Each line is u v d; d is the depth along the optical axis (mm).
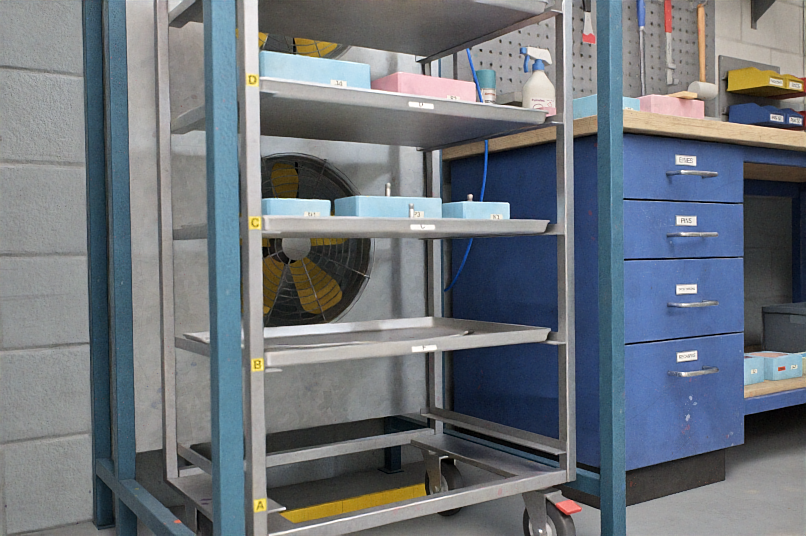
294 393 1791
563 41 1487
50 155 1726
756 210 3128
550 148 1910
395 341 1460
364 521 1262
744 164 2461
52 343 1733
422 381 1981
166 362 1523
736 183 1966
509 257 2046
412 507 1311
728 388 1958
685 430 1870
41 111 1715
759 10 3074
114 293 1552
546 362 1939
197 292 1667
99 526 1741
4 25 1674
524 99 2215
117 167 1551
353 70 1343
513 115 1462
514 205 2025
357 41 1674
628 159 1753
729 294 1956
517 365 2030
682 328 1860
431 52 1773
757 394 2074
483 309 2141
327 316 1879
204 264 1674
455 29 1595
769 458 2246
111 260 1564
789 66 3239
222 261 1067
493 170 2092
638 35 2711
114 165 1548
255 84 1153
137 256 1599
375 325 1757
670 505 1843
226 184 1068
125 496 1515
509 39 2399
